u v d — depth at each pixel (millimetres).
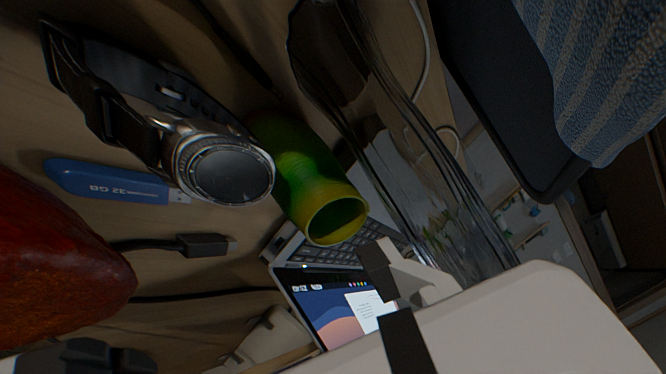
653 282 2364
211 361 381
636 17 92
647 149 1648
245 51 114
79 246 95
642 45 96
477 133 1559
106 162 117
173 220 161
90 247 98
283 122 145
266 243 238
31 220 86
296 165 149
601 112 135
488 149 1602
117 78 95
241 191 122
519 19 155
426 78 198
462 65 248
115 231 144
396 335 50
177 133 90
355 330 368
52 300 99
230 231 198
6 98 87
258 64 123
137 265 170
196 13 98
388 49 159
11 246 80
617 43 102
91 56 86
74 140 105
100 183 116
